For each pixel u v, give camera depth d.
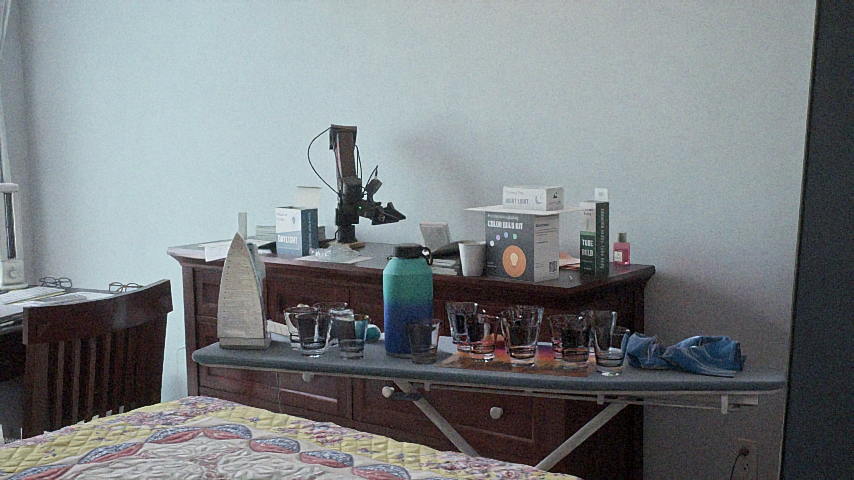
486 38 3.460
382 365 2.449
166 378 4.684
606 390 2.273
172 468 1.658
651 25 3.101
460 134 3.564
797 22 2.843
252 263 2.608
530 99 3.381
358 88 3.821
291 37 3.999
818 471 2.489
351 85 3.840
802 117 2.861
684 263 3.115
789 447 2.533
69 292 3.674
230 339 2.631
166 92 4.480
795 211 2.899
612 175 3.230
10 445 1.800
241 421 1.896
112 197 4.789
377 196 3.819
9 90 5.077
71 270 5.047
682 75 3.058
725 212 3.022
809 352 2.515
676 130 3.087
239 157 4.245
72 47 4.856
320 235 3.892
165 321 2.801
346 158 3.604
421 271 2.498
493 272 2.985
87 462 1.697
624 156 3.199
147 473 1.627
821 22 2.537
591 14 3.217
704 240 3.070
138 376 2.764
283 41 4.027
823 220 2.511
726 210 3.019
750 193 2.971
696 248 3.087
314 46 3.931
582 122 3.275
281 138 4.088
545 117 3.354
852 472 2.442
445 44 3.563
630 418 3.178
